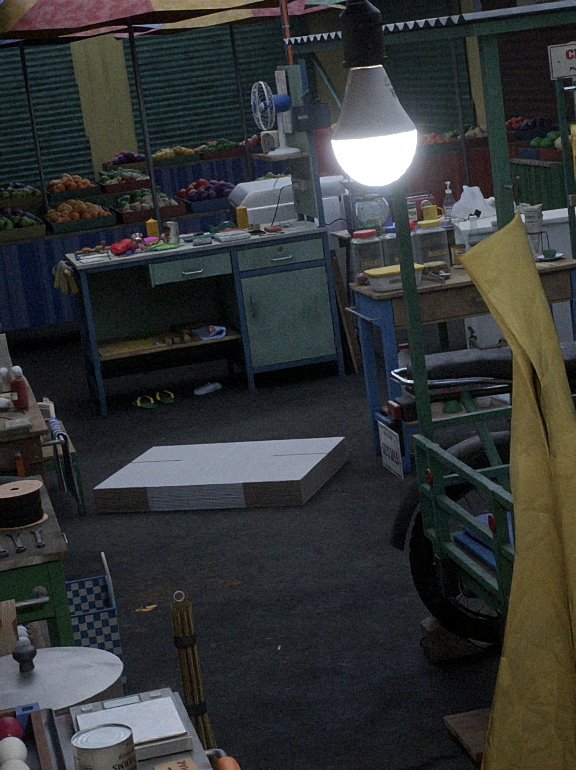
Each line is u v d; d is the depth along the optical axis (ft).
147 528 21.510
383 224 29.892
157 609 18.280
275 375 30.385
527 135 45.125
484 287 10.777
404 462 22.486
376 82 5.030
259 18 57.073
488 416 14.088
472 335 23.214
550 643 11.270
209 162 54.540
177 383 30.846
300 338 29.144
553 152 37.644
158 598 18.650
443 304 22.251
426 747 13.886
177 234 29.310
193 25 50.390
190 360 30.757
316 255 28.965
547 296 22.552
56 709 8.736
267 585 18.602
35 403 19.843
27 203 45.127
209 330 29.340
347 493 21.915
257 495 21.786
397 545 15.460
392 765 13.631
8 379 21.098
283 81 29.441
